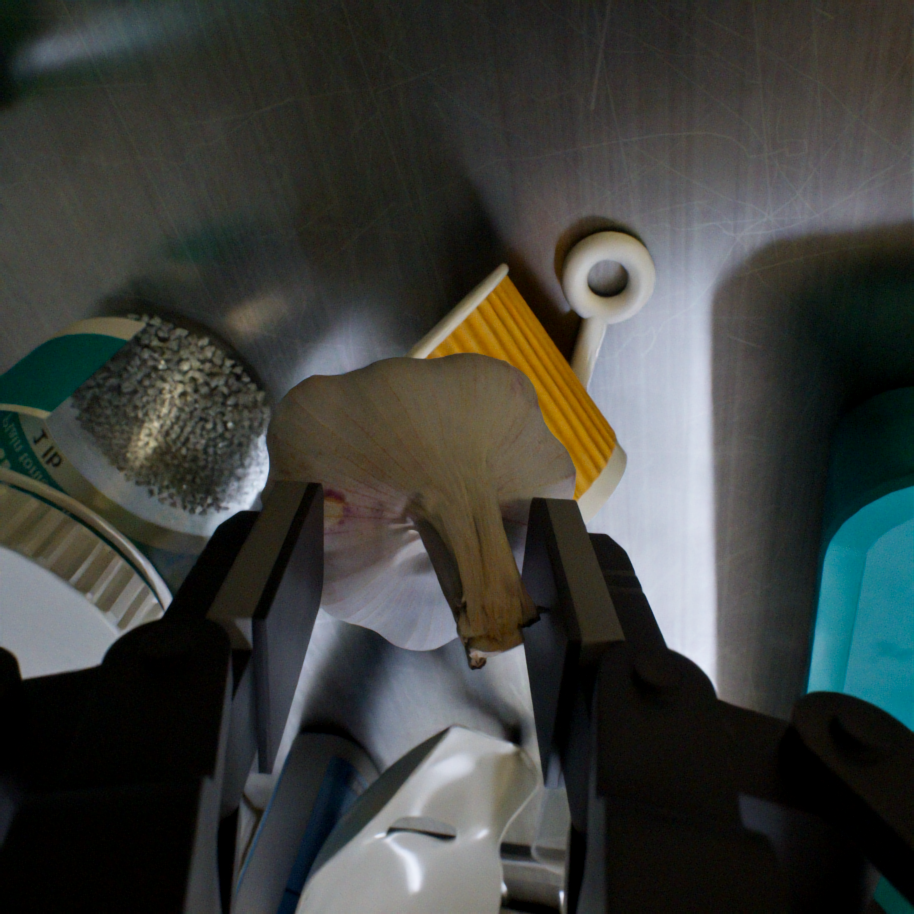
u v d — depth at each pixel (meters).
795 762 0.065
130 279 0.246
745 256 0.197
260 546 0.090
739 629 0.289
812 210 0.186
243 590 0.081
